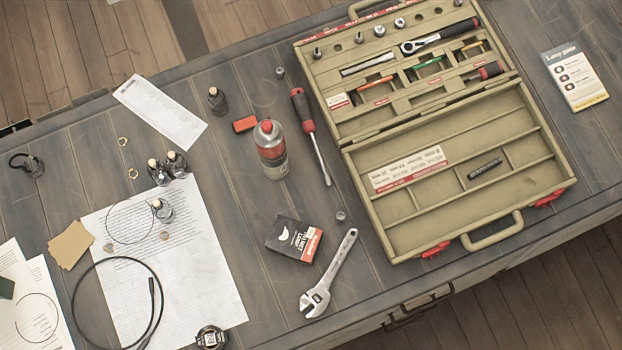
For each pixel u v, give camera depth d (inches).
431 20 59.68
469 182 55.60
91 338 52.08
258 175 56.40
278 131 48.67
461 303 86.67
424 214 54.78
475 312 86.24
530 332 85.17
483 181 55.61
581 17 61.04
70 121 58.38
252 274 53.68
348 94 58.20
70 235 54.59
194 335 52.07
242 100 58.68
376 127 56.02
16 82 98.51
